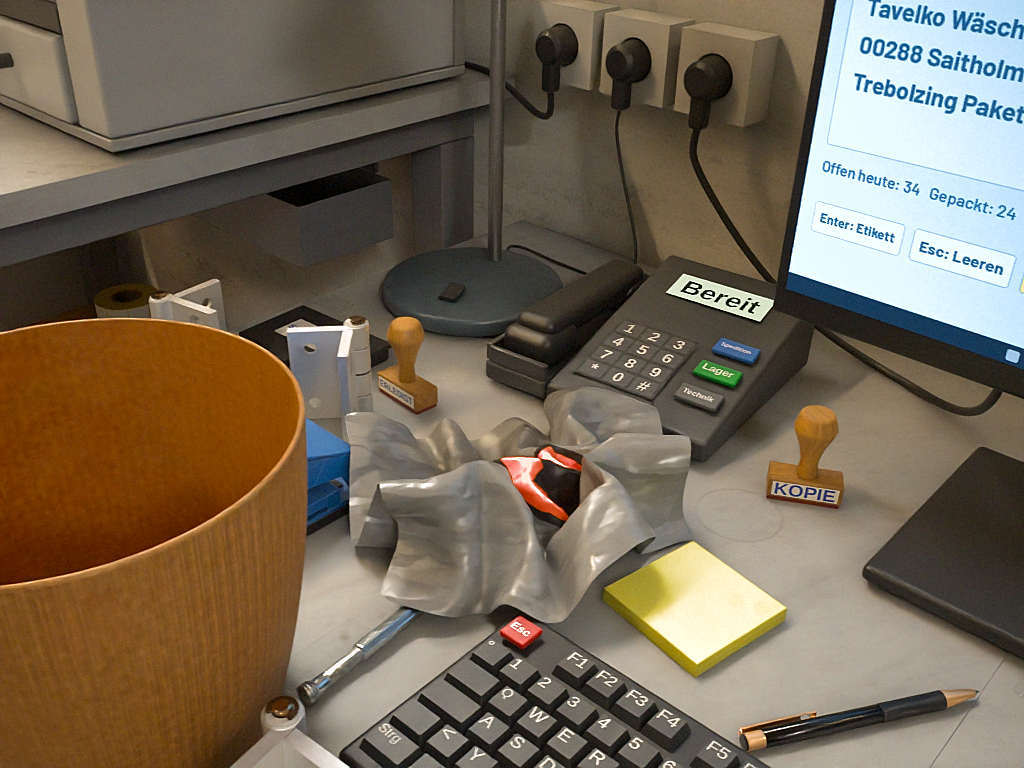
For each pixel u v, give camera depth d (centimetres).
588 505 59.4
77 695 38.5
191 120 83.2
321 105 92.3
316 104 91.8
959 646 58.1
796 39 85.3
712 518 67.9
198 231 167.0
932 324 63.1
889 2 58.0
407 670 55.5
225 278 166.4
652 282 86.6
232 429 54.1
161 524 57.6
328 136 92.2
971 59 56.1
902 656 57.3
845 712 52.4
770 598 59.8
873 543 66.0
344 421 73.1
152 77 79.3
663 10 93.0
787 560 64.3
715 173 95.4
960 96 57.2
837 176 63.9
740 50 84.6
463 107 103.7
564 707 50.4
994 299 59.9
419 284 93.4
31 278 181.7
